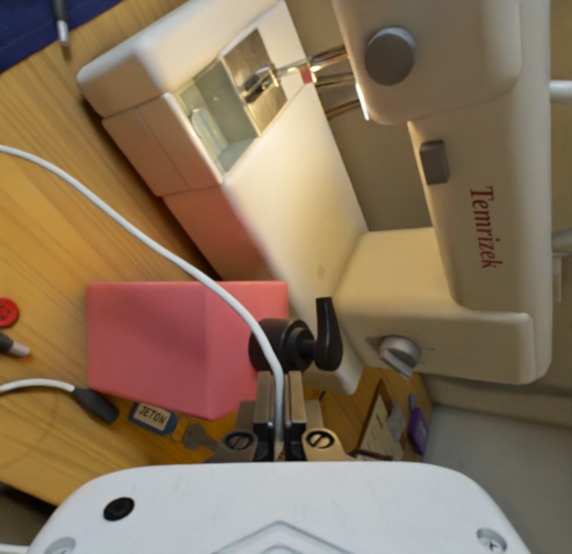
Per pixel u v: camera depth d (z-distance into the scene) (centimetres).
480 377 39.9
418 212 63.9
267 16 32.3
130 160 30.3
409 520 8.0
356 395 66.9
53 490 26.8
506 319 32.6
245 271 35.6
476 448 97.2
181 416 35.8
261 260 33.4
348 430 64.4
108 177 30.0
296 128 35.9
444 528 7.9
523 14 18.5
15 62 24.7
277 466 9.4
